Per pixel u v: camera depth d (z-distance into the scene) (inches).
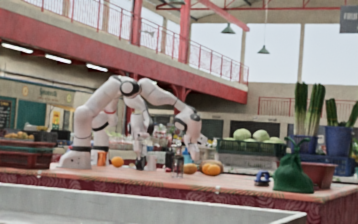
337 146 257.41
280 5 1459.76
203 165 192.16
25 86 797.34
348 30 300.42
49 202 106.95
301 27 1441.95
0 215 101.35
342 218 158.91
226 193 139.10
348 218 168.33
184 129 175.84
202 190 140.58
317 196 133.06
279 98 1448.52
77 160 176.12
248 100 1470.71
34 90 814.73
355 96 1396.86
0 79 753.36
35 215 103.90
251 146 261.36
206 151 267.50
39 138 437.70
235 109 1479.16
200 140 176.92
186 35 1124.66
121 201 102.90
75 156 176.09
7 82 765.26
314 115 259.45
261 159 274.17
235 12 1492.14
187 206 99.38
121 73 919.86
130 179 146.35
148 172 180.37
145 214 101.49
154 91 176.88
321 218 133.65
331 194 142.81
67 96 884.51
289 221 84.36
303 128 262.21
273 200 135.97
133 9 953.01
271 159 257.61
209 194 140.29
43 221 97.47
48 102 844.85
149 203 101.38
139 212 101.83
